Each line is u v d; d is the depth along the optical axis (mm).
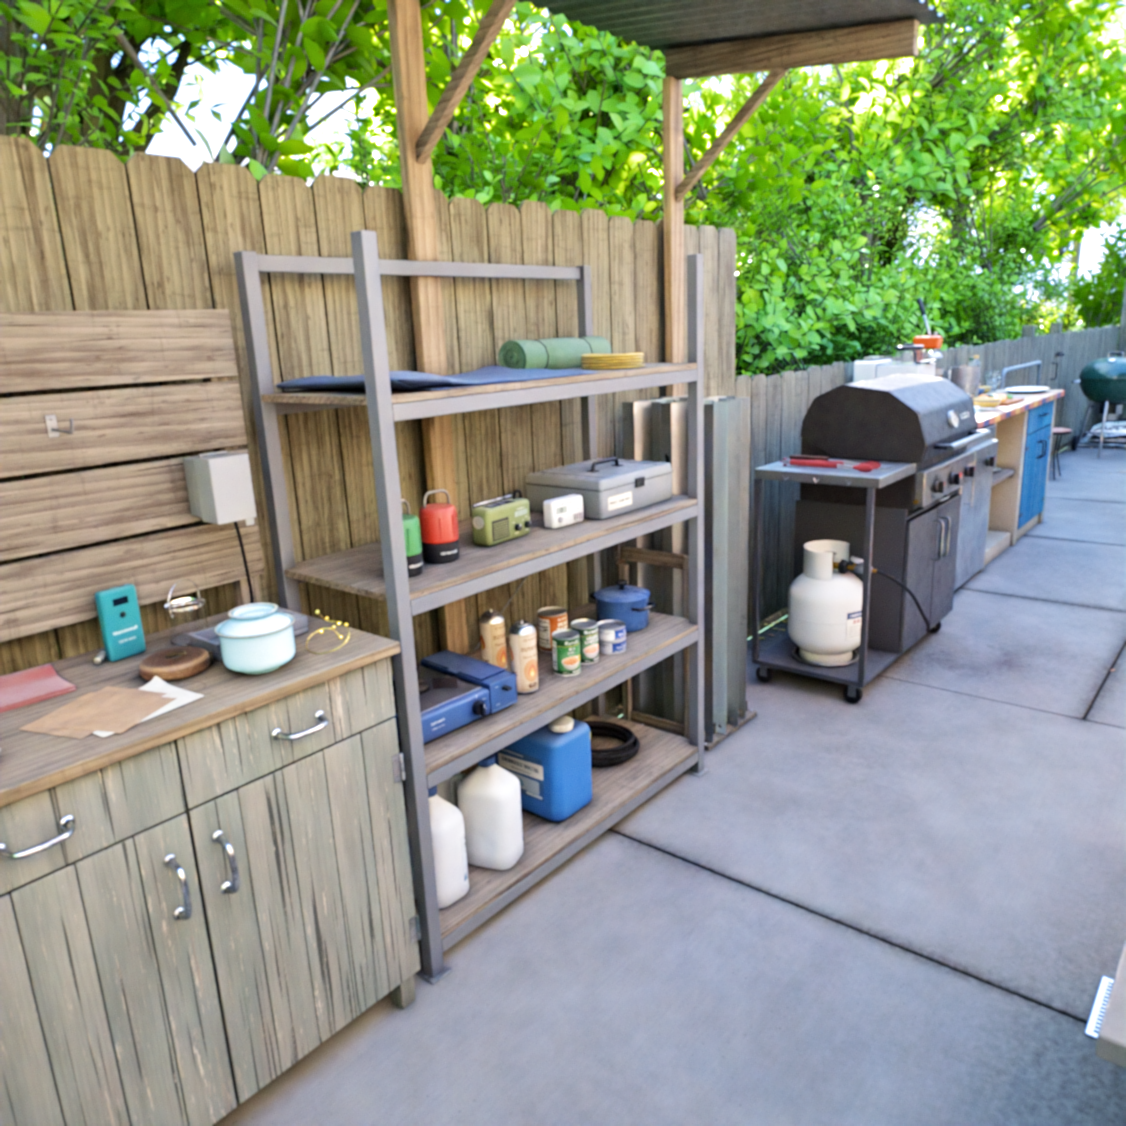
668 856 2424
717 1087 1684
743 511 3014
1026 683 3444
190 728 1393
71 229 1665
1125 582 4646
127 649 1682
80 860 1304
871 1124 1592
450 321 2430
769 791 2736
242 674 1577
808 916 2155
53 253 1648
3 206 1576
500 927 2165
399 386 1741
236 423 1852
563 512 2312
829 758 2925
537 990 1952
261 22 4914
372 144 5456
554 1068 1744
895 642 3519
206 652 1622
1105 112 11788
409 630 1798
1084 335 9324
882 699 3357
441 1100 1682
